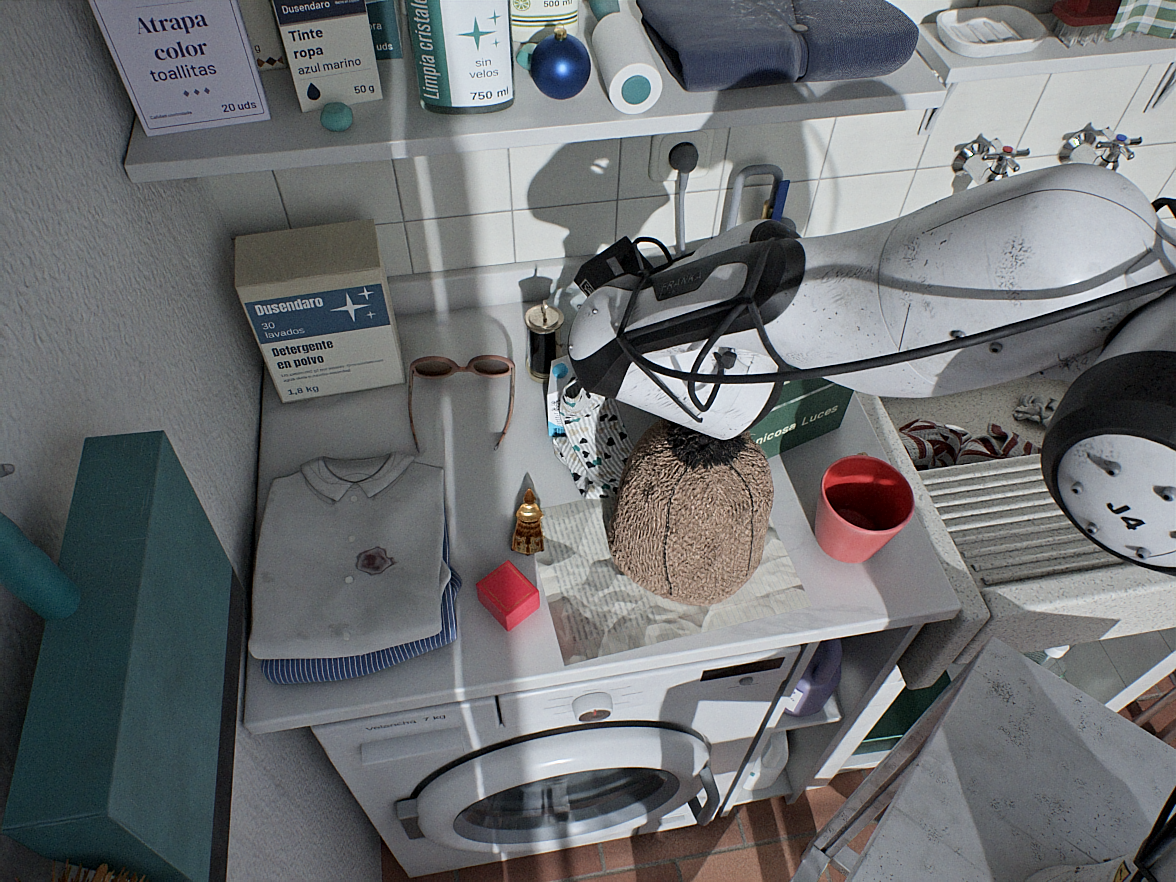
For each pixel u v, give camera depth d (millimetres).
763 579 1025
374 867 1586
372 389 1202
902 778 1200
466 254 1252
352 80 839
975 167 1249
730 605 1004
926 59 1073
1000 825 832
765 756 1577
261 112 832
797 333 529
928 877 803
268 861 956
